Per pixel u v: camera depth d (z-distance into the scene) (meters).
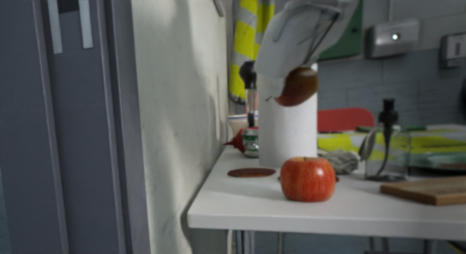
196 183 0.749
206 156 0.917
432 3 2.822
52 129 0.309
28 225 0.328
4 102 0.315
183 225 0.601
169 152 0.520
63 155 0.316
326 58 2.997
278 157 0.847
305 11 0.463
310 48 0.506
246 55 1.659
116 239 0.310
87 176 0.311
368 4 2.953
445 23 2.815
